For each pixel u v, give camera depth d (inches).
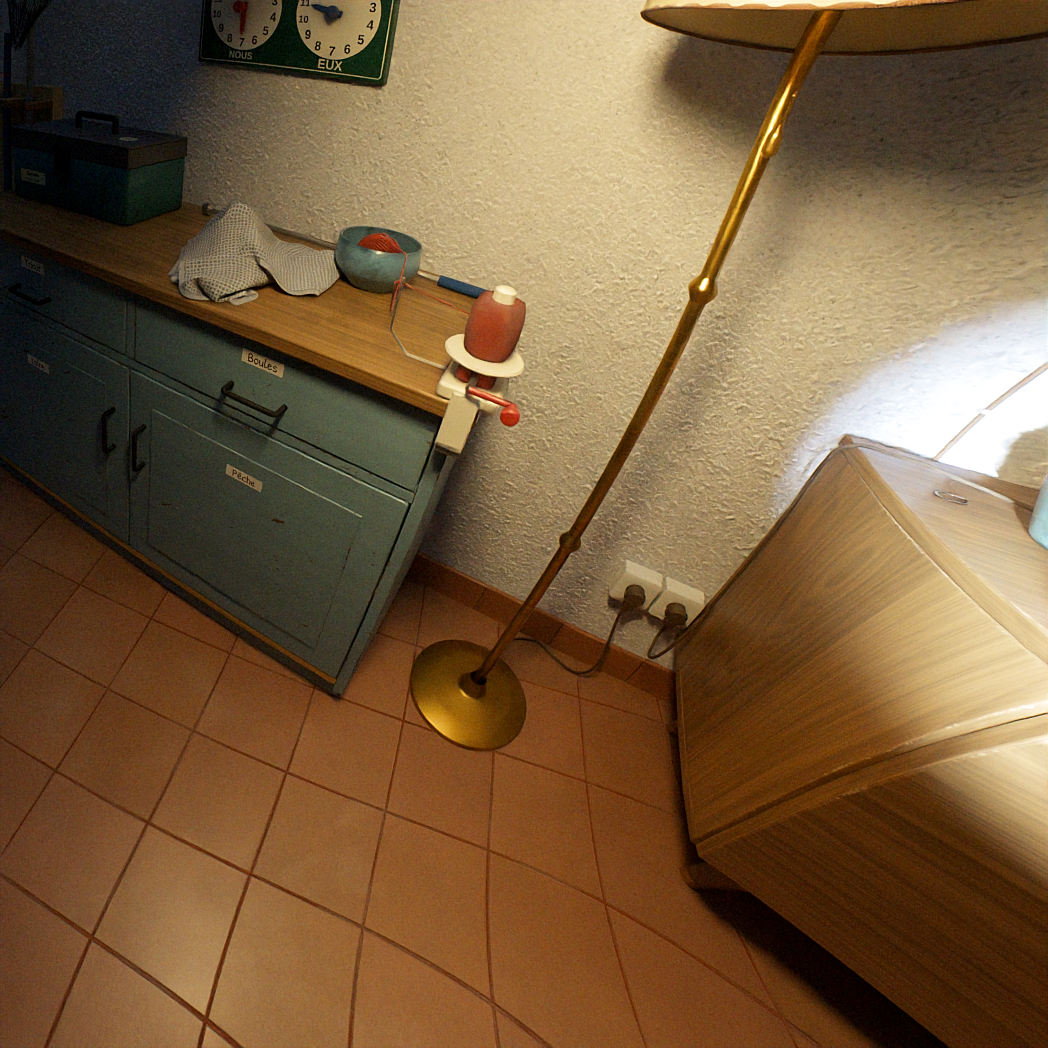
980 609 19.45
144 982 26.08
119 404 44.84
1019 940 20.21
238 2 42.98
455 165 39.82
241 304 35.39
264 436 36.61
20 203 51.60
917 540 22.20
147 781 36.70
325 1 40.03
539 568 46.23
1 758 36.97
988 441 25.91
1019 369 24.57
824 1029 27.35
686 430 35.44
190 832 33.67
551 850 32.37
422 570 53.80
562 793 35.69
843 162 25.56
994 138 22.67
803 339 29.25
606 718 40.80
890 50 21.17
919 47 20.51
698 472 35.65
